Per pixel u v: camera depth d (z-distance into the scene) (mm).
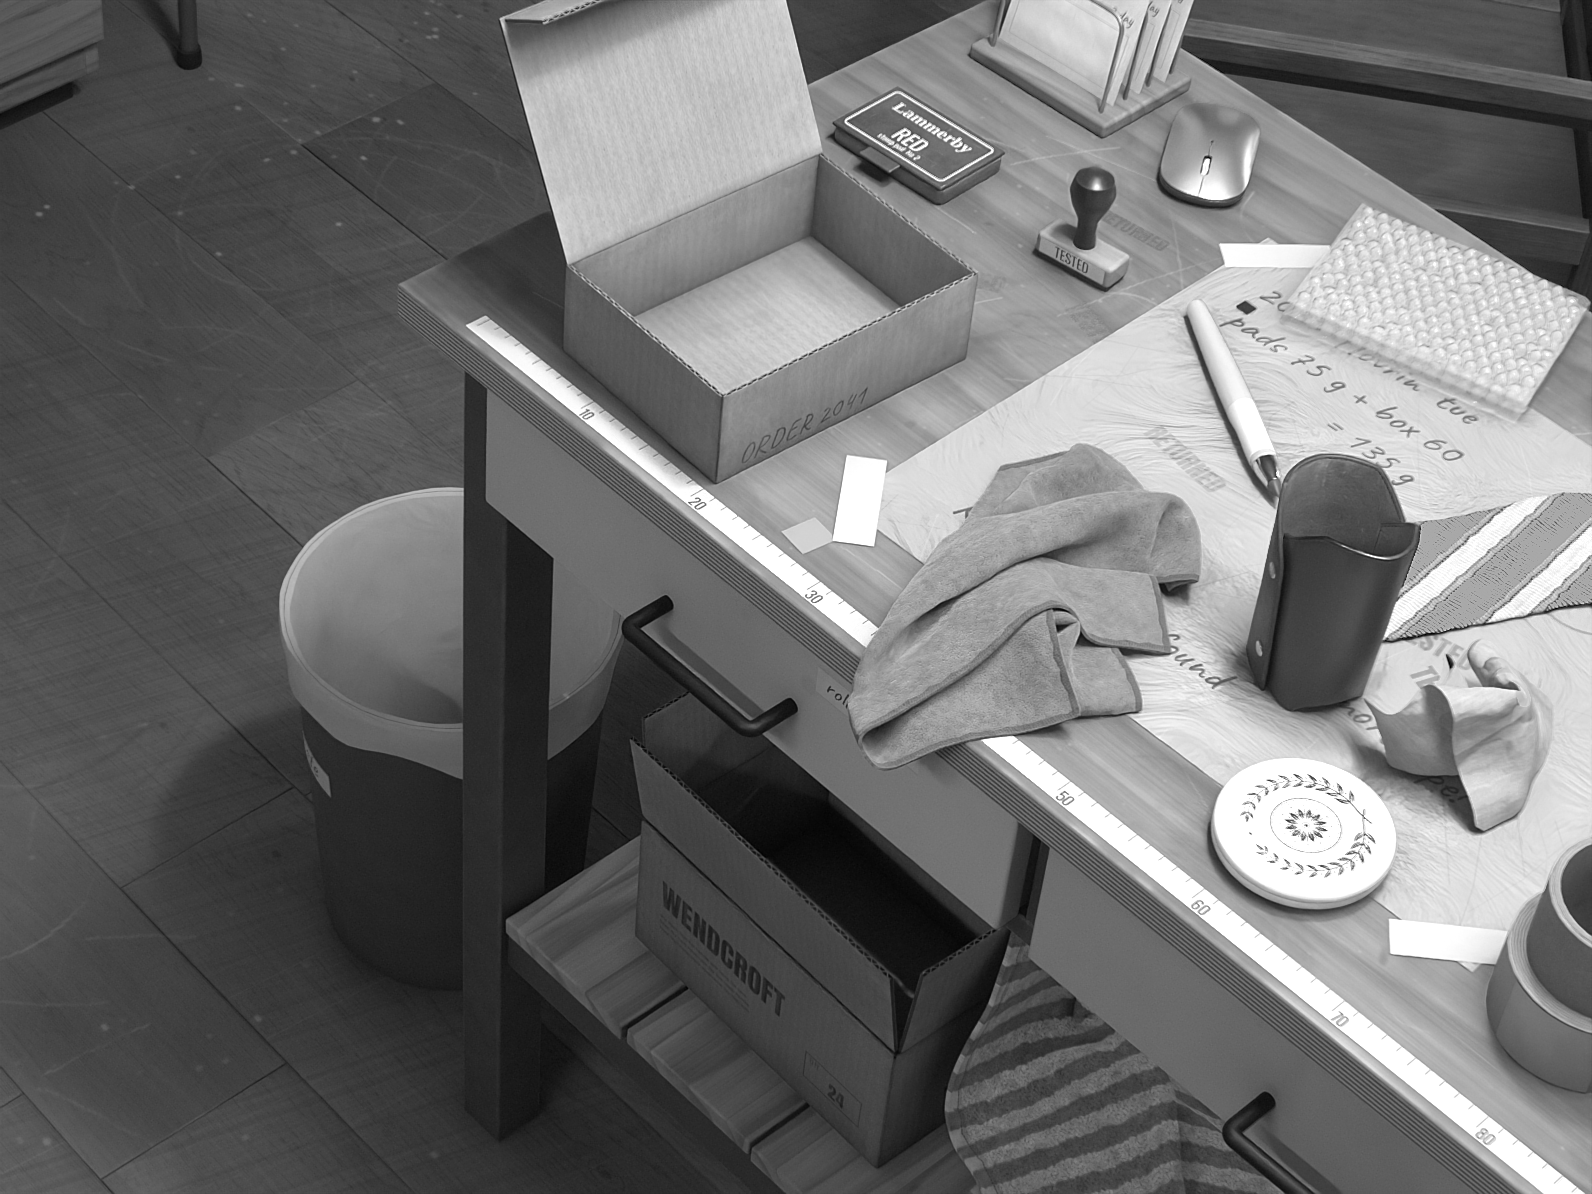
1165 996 1735
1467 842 1721
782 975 2211
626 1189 2553
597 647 2586
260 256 3353
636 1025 2308
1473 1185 1584
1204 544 1874
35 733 2850
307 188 3442
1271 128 2180
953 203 2089
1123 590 1815
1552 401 1995
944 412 1940
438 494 2600
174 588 2994
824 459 1902
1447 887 1697
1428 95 2566
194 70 3584
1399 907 1685
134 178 3435
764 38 1959
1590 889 1627
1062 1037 2235
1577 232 2667
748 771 2331
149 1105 2572
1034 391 1960
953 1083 2170
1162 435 1940
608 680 2511
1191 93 2202
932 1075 2198
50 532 3035
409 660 2704
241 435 3152
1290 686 1770
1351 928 1673
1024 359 1982
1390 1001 1639
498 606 2147
